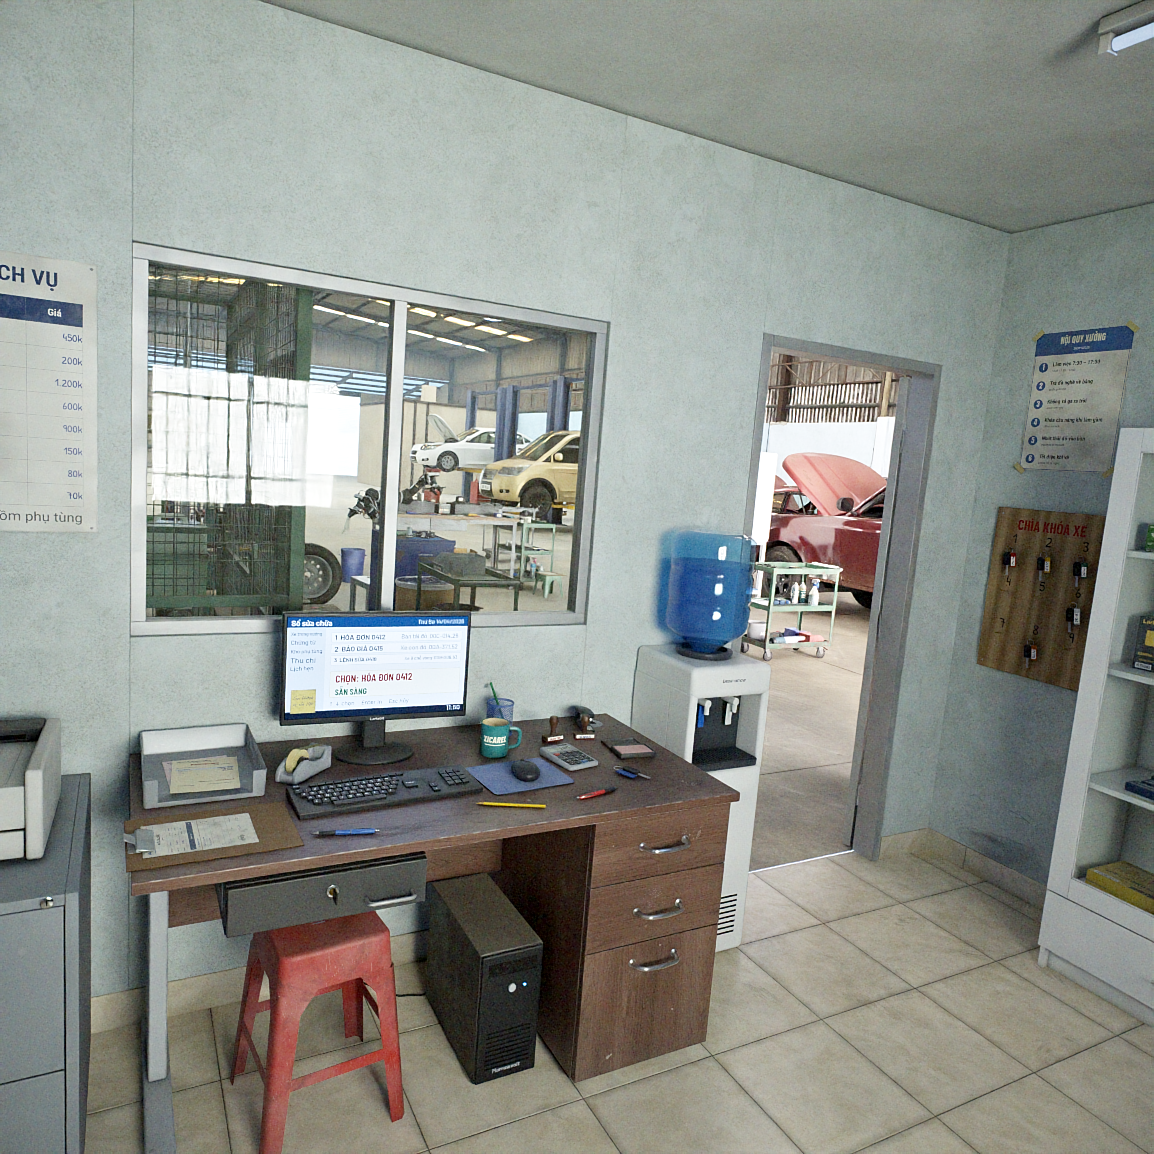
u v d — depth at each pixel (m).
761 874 3.340
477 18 2.013
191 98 1.973
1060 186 2.804
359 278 2.212
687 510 2.819
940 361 3.273
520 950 2.085
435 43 2.152
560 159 2.421
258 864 1.621
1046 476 3.216
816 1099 2.147
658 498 2.757
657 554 2.789
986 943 2.955
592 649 2.727
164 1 1.919
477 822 1.880
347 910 1.761
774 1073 2.229
